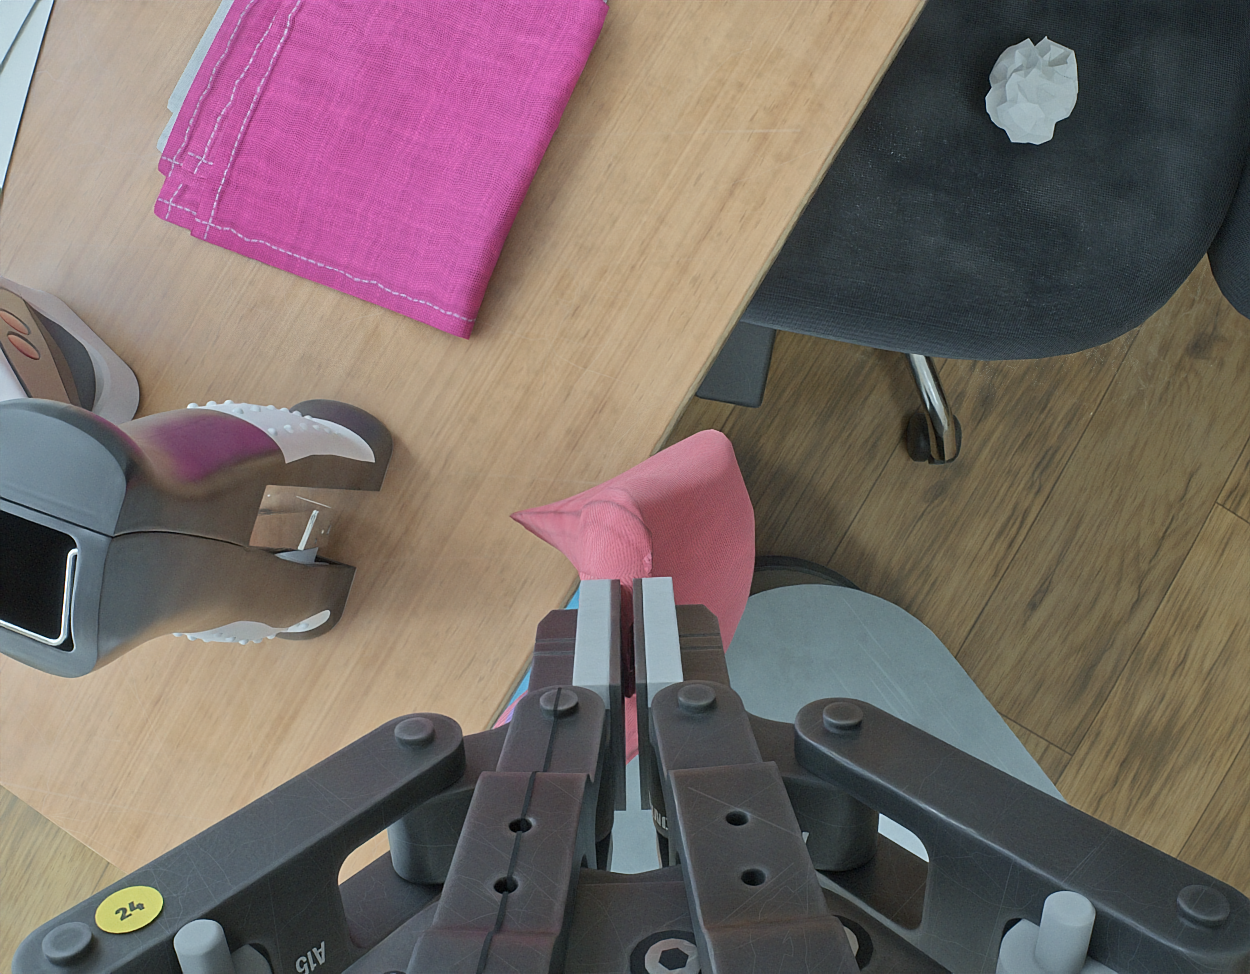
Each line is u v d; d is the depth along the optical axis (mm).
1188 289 1049
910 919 121
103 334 346
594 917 100
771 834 102
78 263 348
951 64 540
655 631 156
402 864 131
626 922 99
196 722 340
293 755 338
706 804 107
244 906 104
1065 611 1042
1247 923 91
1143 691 1035
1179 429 1044
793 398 1063
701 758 123
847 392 1061
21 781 342
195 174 343
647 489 196
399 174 335
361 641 338
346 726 337
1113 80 533
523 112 329
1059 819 108
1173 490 1042
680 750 125
